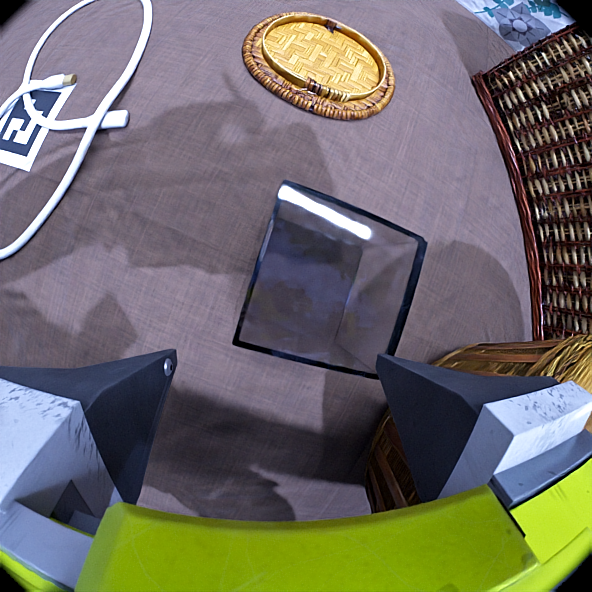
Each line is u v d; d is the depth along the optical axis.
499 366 0.145
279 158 0.195
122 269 0.182
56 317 0.174
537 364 0.113
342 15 0.188
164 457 0.200
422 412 0.070
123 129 0.170
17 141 0.147
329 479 0.230
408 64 0.205
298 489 0.225
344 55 0.188
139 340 0.189
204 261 0.193
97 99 0.161
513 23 0.184
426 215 0.221
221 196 0.191
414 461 0.070
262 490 0.219
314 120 0.196
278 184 0.197
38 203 0.162
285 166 0.196
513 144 0.229
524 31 0.184
